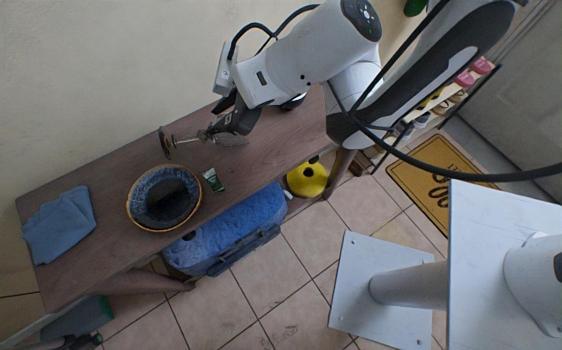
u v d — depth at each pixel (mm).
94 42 428
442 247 1329
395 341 1146
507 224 536
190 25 497
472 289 484
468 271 497
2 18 346
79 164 600
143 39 468
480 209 548
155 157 614
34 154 519
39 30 377
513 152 1481
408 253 1301
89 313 1106
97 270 510
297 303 1213
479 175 213
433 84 304
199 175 597
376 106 341
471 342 449
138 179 555
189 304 1203
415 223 1378
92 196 572
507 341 451
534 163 1418
